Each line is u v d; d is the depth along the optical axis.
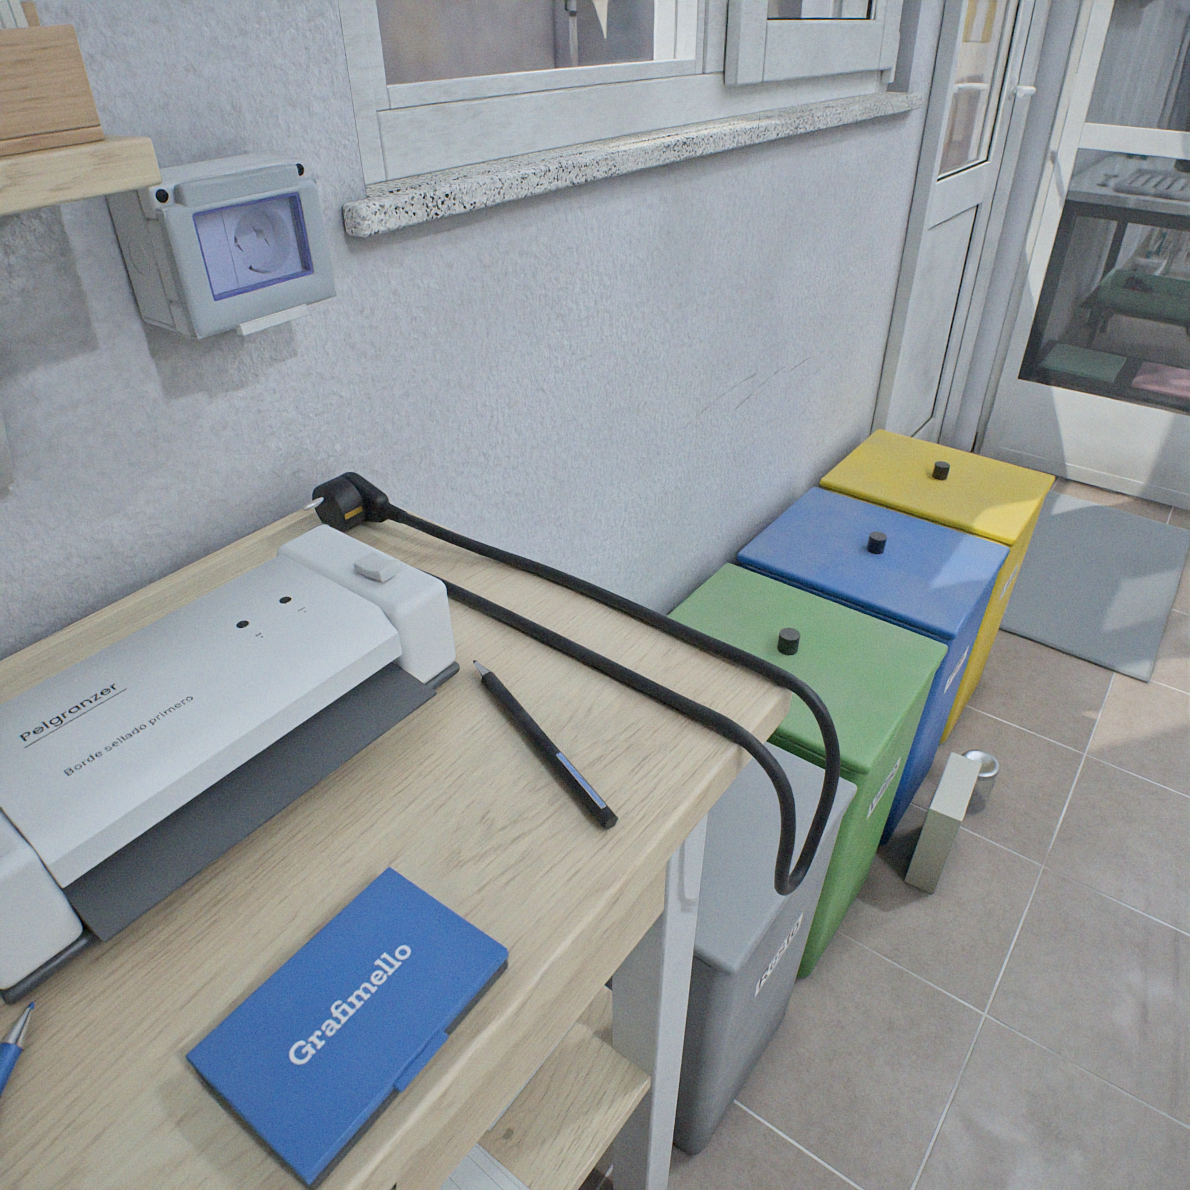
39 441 0.472
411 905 0.331
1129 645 1.855
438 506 0.765
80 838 0.307
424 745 0.423
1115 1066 1.117
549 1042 0.439
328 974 0.307
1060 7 1.970
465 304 0.703
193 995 0.314
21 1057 0.293
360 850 0.370
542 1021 0.420
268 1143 0.260
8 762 0.326
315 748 0.382
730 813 0.886
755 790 0.912
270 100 0.508
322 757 0.379
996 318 2.424
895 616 1.174
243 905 0.347
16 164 0.315
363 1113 0.267
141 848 0.335
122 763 0.326
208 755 0.343
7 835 0.297
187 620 0.402
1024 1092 1.096
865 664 1.080
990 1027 1.172
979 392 2.559
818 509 1.407
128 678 0.368
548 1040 0.436
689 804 0.391
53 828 0.304
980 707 1.714
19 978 0.304
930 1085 1.109
